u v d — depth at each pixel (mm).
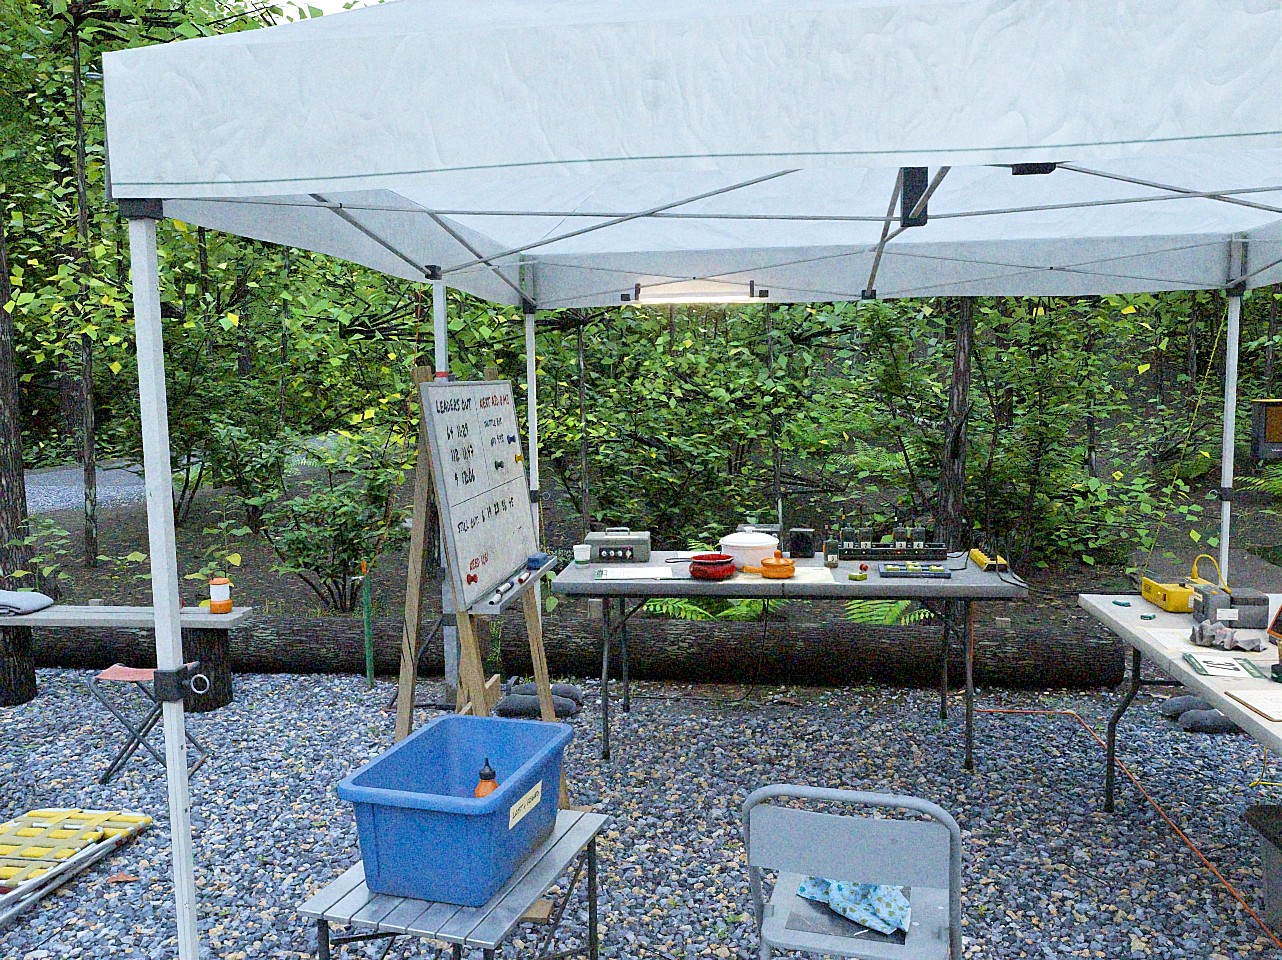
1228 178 3896
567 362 7397
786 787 1957
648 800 3902
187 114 1779
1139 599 3704
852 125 1643
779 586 4089
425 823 2139
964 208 4315
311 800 3955
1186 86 1584
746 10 1847
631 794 3957
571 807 3787
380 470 6737
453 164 1731
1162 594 3541
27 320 28343
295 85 1752
